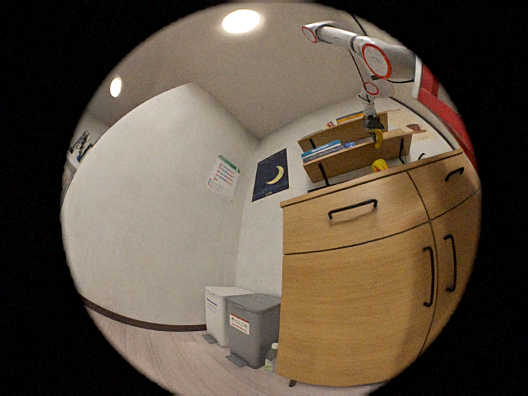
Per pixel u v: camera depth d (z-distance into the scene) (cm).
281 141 133.1
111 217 24.2
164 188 58.1
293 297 26.6
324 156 60.9
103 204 19.5
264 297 55.1
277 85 98.4
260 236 90.2
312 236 31.8
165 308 34.9
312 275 26.9
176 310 39.9
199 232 74.3
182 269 55.9
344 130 65.9
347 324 15.1
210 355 22.5
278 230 82.9
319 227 31.6
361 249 22.4
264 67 75.3
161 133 55.2
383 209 22.0
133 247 33.7
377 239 21.1
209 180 91.2
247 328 32.4
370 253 20.6
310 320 20.7
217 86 93.0
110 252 19.2
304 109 126.6
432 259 6.8
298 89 101.0
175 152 66.8
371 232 22.3
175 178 65.9
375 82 19.0
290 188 92.5
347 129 64.5
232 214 104.4
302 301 24.7
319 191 35.8
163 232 52.7
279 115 139.0
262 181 118.4
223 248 87.3
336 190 32.5
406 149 37.3
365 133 62.6
